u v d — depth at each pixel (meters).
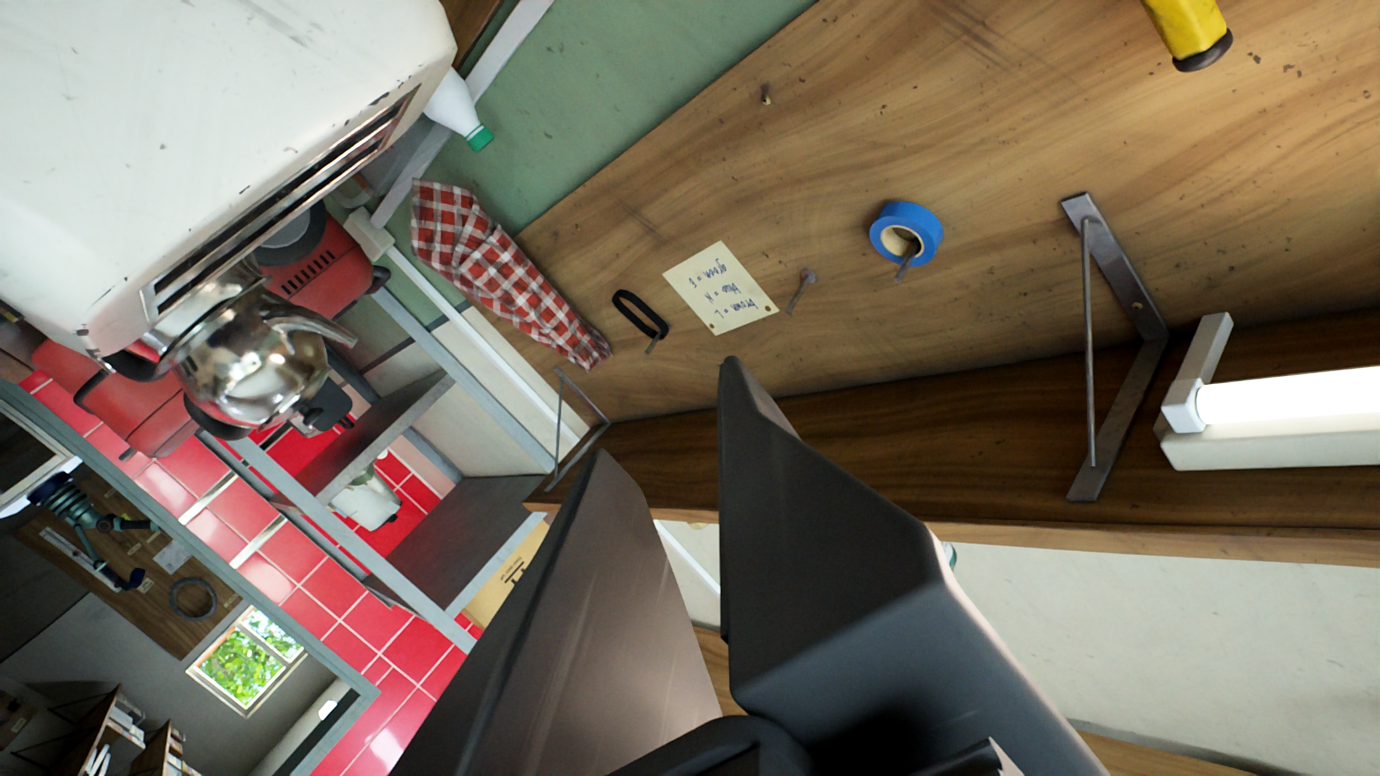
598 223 1.066
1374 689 0.855
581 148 1.013
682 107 0.817
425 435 2.697
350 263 1.145
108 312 0.371
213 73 0.375
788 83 0.716
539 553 0.124
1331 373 0.459
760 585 0.077
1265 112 0.504
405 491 3.259
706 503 1.002
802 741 0.070
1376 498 0.443
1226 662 0.974
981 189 0.675
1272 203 0.541
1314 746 0.990
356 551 1.747
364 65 0.417
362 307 2.071
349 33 0.412
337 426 3.149
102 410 0.982
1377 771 0.955
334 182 0.521
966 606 0.064
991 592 1.195
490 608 1.993
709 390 1.215
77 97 0.345
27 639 6.412
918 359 0.876
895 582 0.065
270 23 0.390
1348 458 0.460
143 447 1.008
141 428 0.993
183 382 0.707
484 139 0.998
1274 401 0.478
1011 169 0.646
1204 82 0.513
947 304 0.792
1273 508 0.481
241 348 0.696
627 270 1.107
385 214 1.494
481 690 0.100
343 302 1.151
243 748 7.109
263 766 7.003
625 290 1.105
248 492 2.961
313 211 1.099
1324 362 0.539
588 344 1.280
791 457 0.093
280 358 0.713
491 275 1.172
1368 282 0.539
